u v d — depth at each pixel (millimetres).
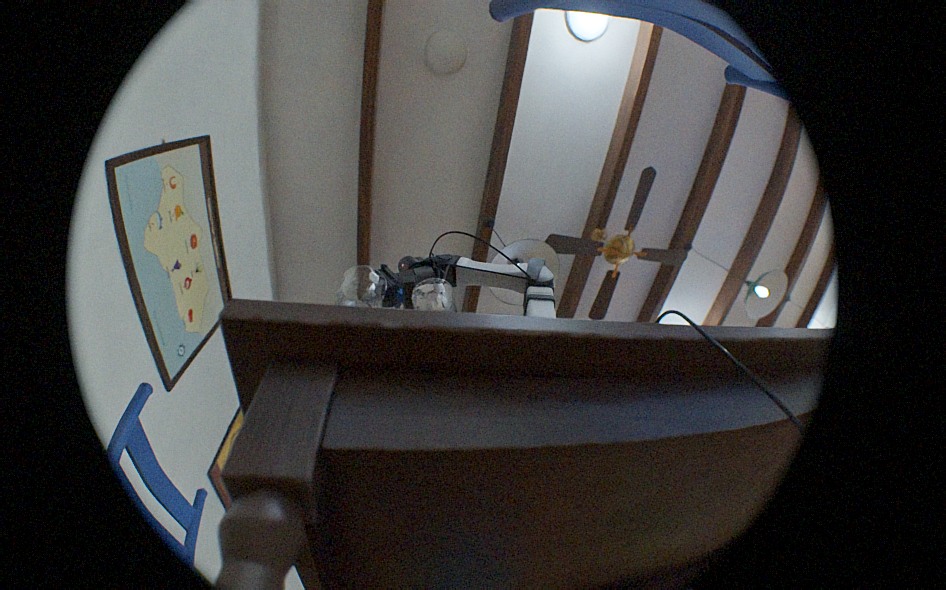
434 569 569
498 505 473
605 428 299
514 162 2421
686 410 331
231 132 1676
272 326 288
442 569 573
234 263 1882
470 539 519
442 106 2192
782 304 3258
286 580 2036
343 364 316
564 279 2946
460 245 2681
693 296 3225
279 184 2301
